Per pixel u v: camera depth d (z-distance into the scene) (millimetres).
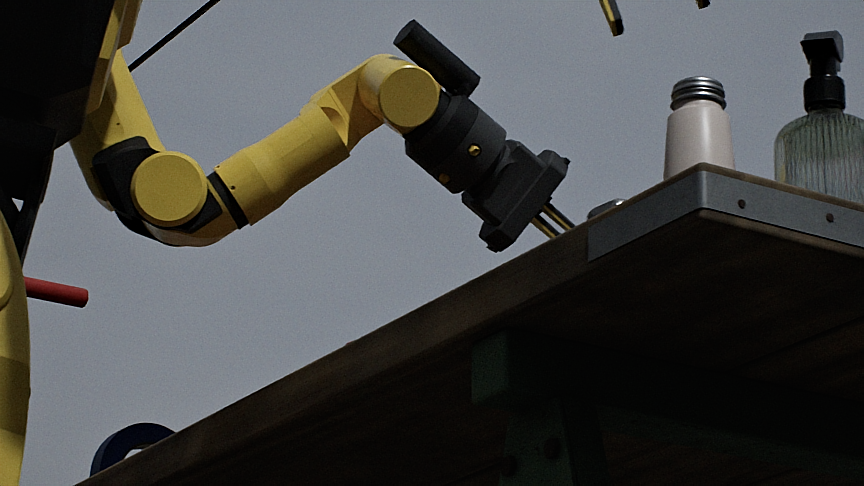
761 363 1997
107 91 2638
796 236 1746
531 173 2718
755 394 2026
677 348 1962
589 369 1945
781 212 1744
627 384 1960
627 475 2308
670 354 1976
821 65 1962
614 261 1787
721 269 1794
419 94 2632
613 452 2238
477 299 1934
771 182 1749
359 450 2243
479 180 2705
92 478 2493
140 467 2401
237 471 2313
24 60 2328
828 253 1763
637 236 1765
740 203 1725
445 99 2683
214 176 2647
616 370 1959
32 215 2342
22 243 2317
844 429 2066
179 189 2598
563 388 1927
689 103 1853
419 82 2629
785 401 2041
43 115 2374
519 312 1888
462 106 2677
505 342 1912
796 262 1779
